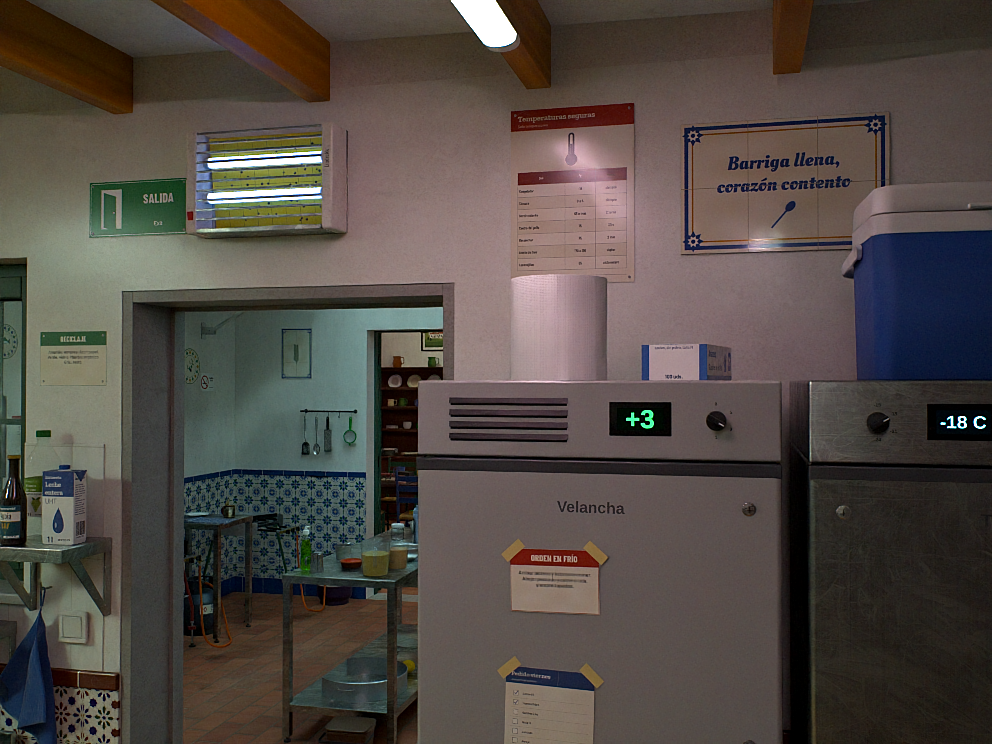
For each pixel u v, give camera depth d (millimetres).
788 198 2151
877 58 2117
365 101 2411
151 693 2646
